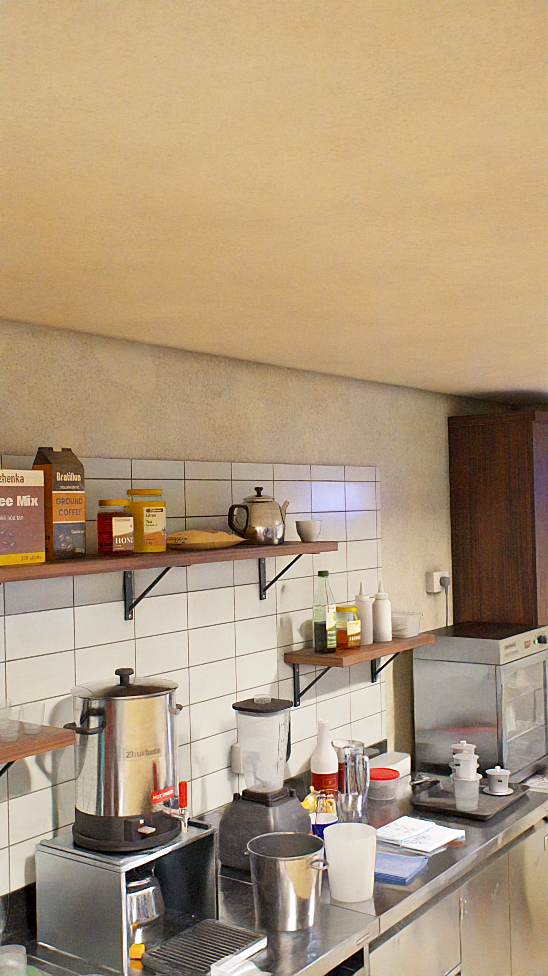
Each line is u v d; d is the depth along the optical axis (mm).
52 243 1576
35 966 2022
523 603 3762
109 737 2075
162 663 2564
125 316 2190
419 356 2902
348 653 2954
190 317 2220
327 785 2912
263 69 964
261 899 2178
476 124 1118
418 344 2679
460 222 1511
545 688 3627
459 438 3917
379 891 2368
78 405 2367
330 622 2947
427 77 991
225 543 2504
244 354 2783
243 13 853
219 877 2482
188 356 2694
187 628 2646
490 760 3323
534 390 3889
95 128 1103
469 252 1696
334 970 2186
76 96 1017
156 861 2289
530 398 4197
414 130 1132
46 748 1953
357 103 1051
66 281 1840
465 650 3376
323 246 1633
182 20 863
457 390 3825
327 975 2164
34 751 1929
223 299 2034
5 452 2190
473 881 2680
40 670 2240
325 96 1031
